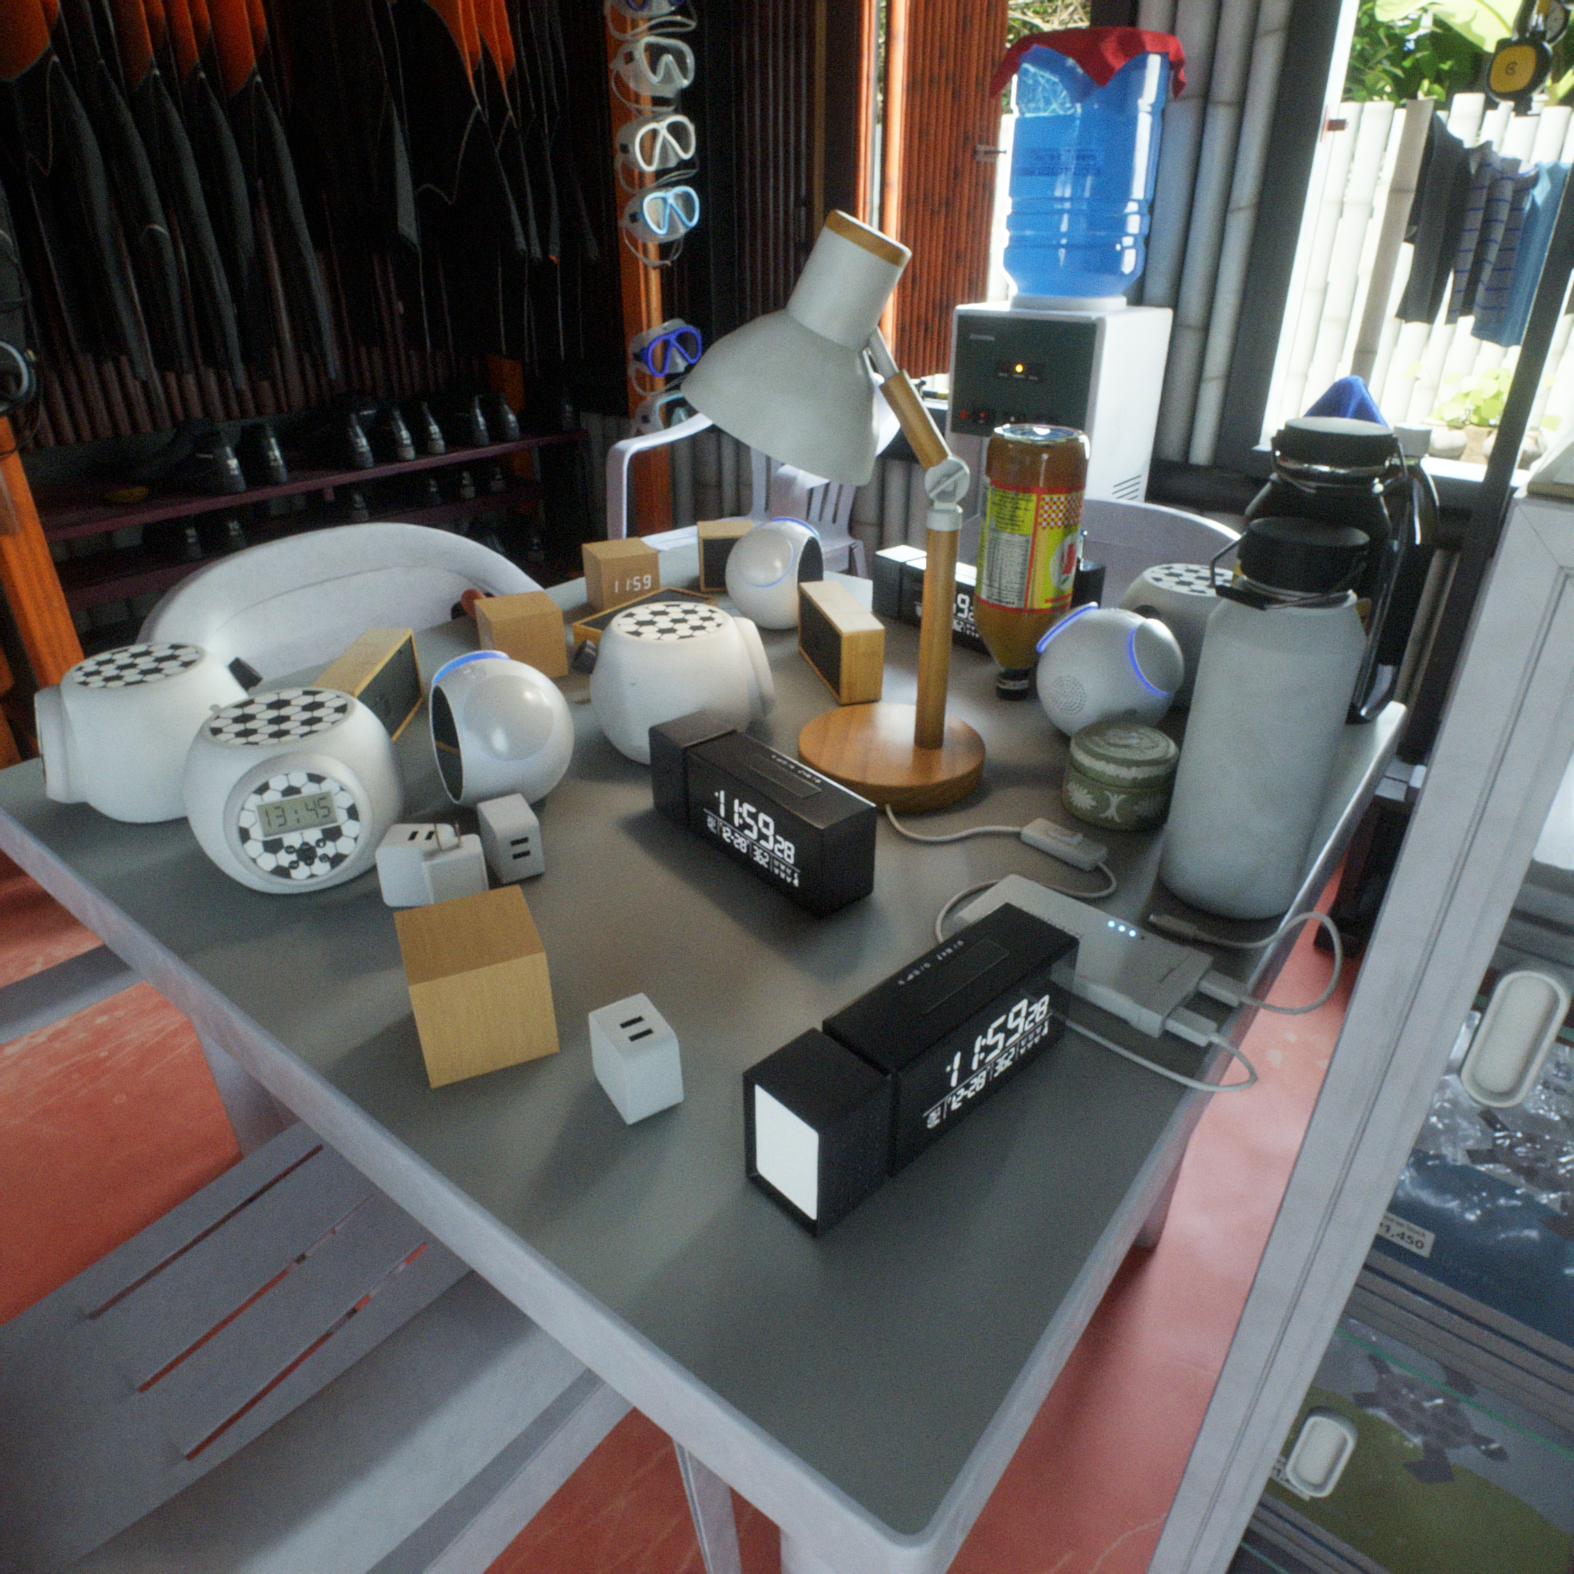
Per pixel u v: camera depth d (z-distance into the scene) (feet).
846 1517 1.184
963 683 3.322
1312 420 2.174
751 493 9.923
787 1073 1.488
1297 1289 1.834
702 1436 1.342
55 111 5.827
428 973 1.688
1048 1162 1.630
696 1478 2.199
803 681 3.331
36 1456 2.185
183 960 2.064
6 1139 4.623
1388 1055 1.564
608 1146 1.657
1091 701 2.748
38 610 5.966
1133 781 2.459
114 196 7.655
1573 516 1.171
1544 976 1.389
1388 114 11.276
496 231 8.128
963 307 6.471
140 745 2.385
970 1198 1.569
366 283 8.180
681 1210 1.549
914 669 3.423
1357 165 11.641
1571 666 1.228
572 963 2.067
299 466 8.301
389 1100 1.739
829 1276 1.451
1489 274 8.896
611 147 9.643
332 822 2.142
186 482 7.546
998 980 1.672
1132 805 2.488
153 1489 2.137
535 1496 2.195
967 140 8.847
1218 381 6.874
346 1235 2.629
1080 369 6.101
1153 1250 4.171
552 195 8.136
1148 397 6.703
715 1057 1.836
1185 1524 2.257
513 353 8.846
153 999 5.493
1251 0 5.986
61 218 6.694
